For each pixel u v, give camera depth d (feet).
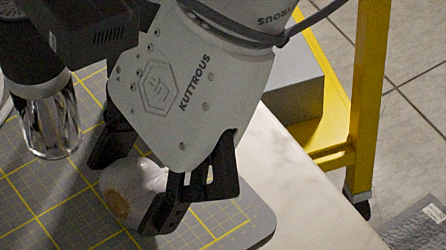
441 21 7.127
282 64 5.530
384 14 4.871
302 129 5.681
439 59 6.915
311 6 7.258
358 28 5.021
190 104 2.380
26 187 2.831
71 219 2.762
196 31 2.319
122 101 2.538
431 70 6.860
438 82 6.794
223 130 2.403
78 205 2.789
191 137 2.388
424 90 6.757
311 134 5.657
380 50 5.055
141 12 2.175
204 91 2.352
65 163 2.876
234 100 2.359
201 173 2.535
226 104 2.354
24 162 2.883
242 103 2.384
